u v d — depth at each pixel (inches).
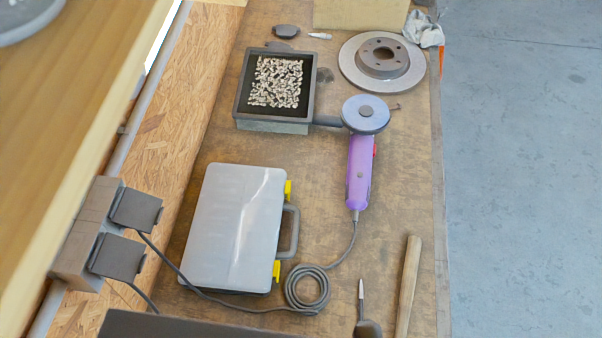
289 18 61.40
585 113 98.60
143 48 12.24
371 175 47.32
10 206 9.07
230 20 55.24
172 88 38.85
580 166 90.74
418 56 56.87
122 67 11.32
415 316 39.22
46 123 10.27
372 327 15.74
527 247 80.73
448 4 119.25
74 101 10.65
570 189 87.67
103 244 24.57
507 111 98.64
